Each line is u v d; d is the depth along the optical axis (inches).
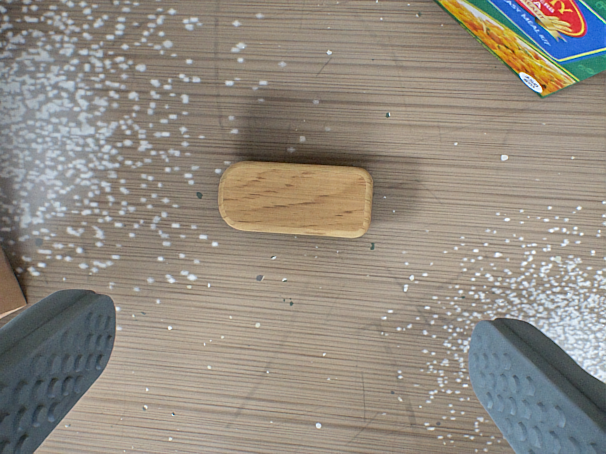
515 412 3.06
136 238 14.58
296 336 14.35
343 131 13.76
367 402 14.30
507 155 13.39
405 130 13.60
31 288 15.03
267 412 14.62
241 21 13.79
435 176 13.62
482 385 3.57
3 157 14.76
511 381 3.09
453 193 13.61
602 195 13.24
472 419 14.05
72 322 3.02
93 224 14.68
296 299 14.27
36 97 14.54
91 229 14.70
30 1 14.33
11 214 14.90
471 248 13.68
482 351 3.65
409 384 14.14
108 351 3.67
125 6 14.07
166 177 14.35
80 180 14.59
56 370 2.80
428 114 13.50
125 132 14.36
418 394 14.14
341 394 14.36
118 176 14.49
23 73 14.52
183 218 14.40
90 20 14.20
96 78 14.30
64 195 14.69
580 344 13.58
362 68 13.58
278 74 13.81
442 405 14.10
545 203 13.39
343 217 12.13
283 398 14.54
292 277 14.23
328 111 13.76
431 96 13.46
